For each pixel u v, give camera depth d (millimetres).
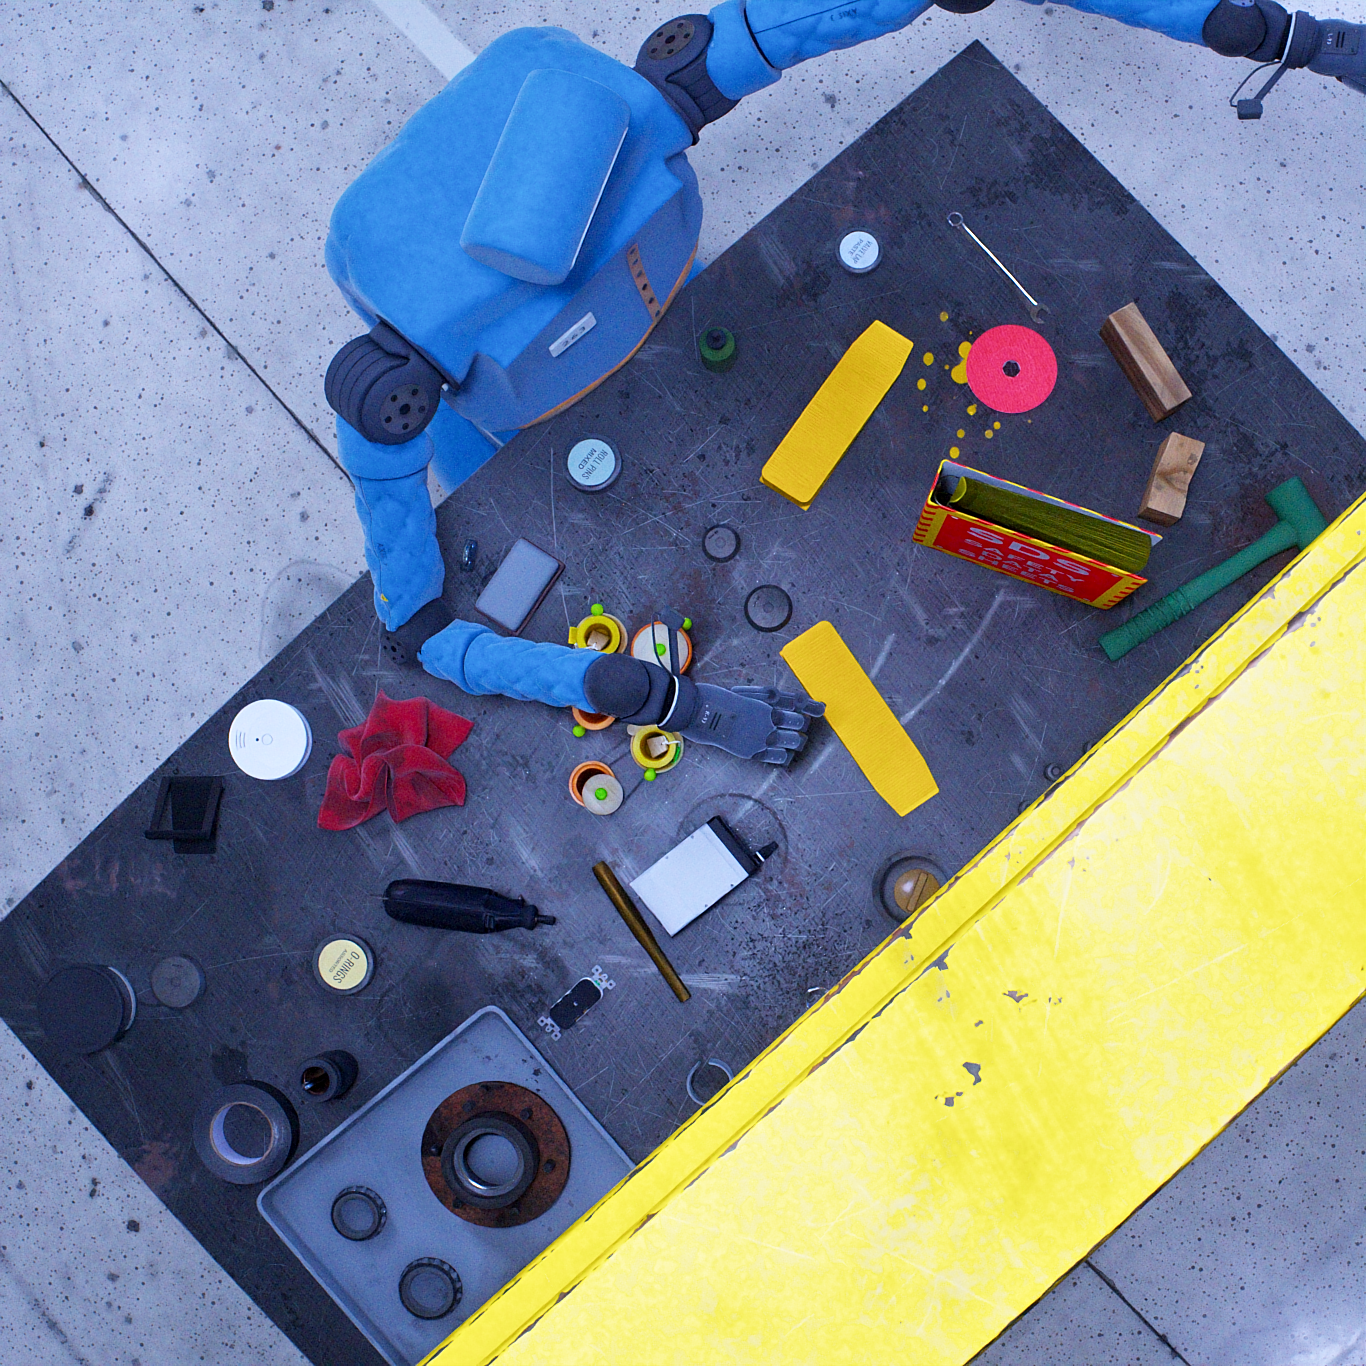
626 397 2646
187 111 3494
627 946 2605
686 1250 554
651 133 2268
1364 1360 3485
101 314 3464
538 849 2605
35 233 3465
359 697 2603
